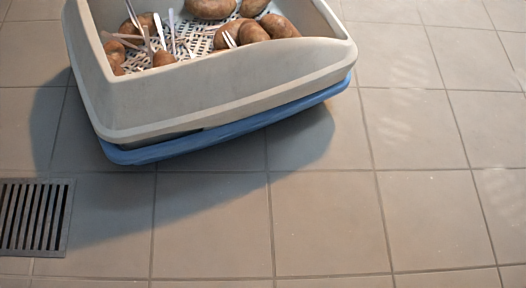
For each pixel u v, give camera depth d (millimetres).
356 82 1034
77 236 803
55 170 869
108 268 777
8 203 861
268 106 819
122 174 875
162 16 1009
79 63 782
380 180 905
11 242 783
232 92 765
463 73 1075
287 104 857
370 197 884
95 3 918
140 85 701
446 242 843
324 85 859
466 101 1030
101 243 800
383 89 1029
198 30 1005
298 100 863
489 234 857
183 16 1025
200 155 909
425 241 842
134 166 886
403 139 961
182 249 806
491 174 930
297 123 964
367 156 933
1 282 745
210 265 794
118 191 856
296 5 995
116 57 884
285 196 874
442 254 830
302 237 833
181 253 802
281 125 959
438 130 980
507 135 987
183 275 781
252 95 783
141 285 766
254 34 869
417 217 868
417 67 1073
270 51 761
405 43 1113
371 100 1010
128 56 953
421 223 861
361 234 843
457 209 882
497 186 915
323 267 805
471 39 1142
